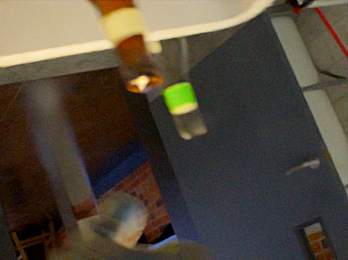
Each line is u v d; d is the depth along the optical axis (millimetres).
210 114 3353
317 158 2839
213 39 3249
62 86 3761
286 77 2913
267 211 3133
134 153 6179
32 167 5316
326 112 3645
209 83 3323
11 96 3615
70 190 6841
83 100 4146
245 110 3149
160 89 3650
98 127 4887
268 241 3157
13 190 5865
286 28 3755
